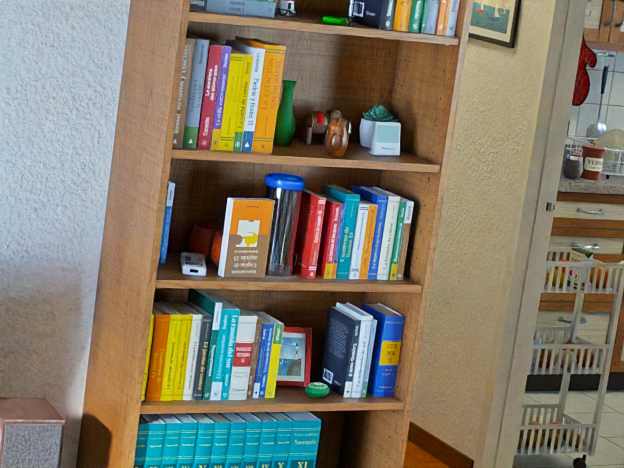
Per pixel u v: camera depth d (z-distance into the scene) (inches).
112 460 163.61
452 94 167.24
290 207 164.86
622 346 302.64
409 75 174.01
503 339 243.61
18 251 164.48
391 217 169.78
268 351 167.42
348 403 170.11
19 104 161.33
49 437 154.26
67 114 163.58
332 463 183.50
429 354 259.61
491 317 246.12
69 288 167.56
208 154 157.73
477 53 251.03
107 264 166.01
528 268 242.18
